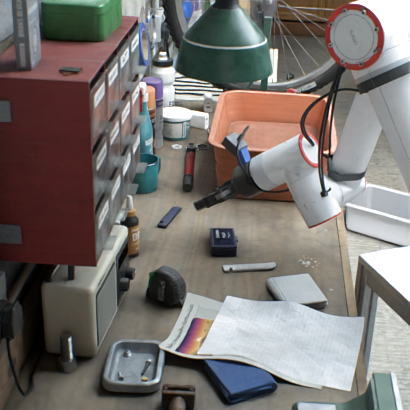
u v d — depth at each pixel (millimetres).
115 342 1435
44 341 1428
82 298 1362
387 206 4010
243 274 1712
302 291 1618
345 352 1472
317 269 1744
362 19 1383
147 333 1503
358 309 1789
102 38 1326
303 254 1802
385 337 3098
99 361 1420
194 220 1931
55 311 1381
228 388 1333
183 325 1529
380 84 1405
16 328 1193
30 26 1148
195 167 2223
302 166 1650
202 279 1686
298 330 1528
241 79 1204
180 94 2801
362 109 1628
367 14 1374
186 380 1382
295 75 6241
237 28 1202
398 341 3077
